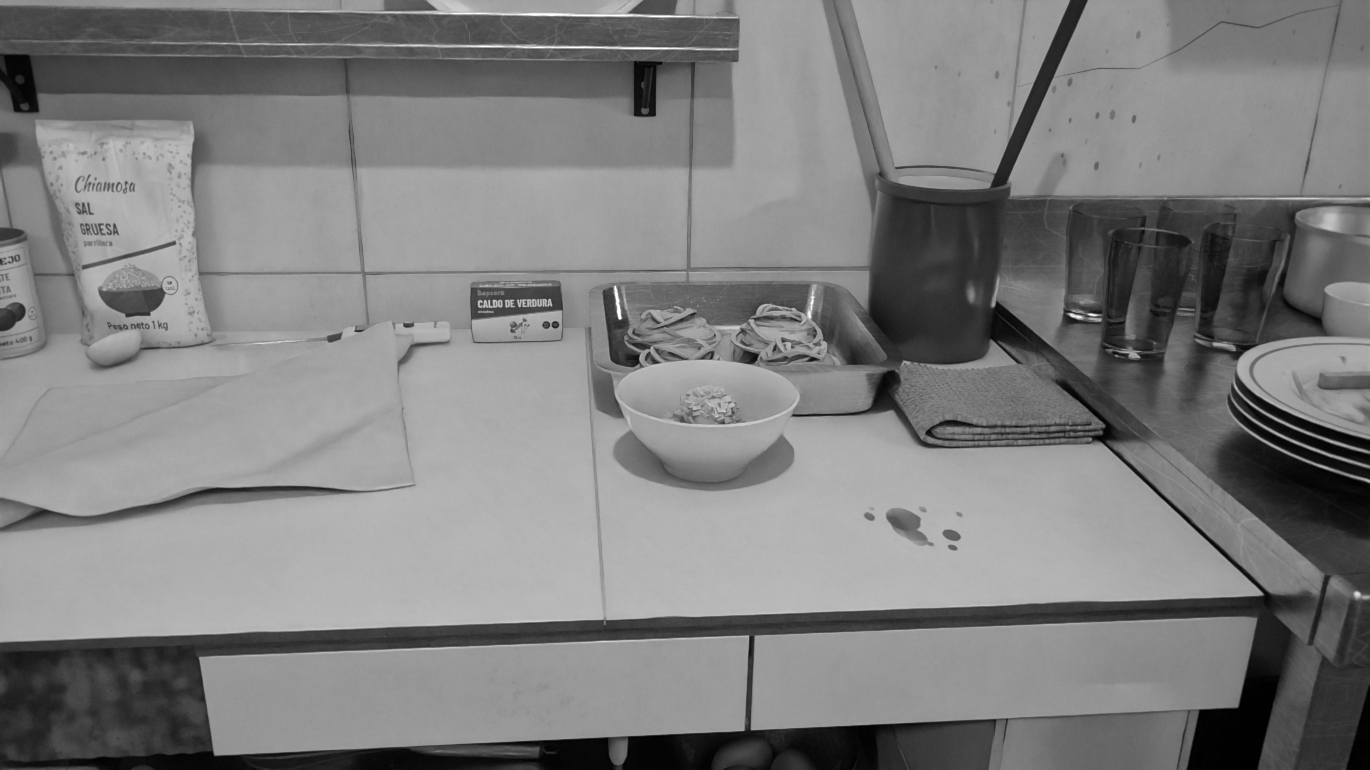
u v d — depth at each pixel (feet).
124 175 3.566
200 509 2.714
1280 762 2.489
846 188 3.962
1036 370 3.483
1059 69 3.889
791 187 3.942
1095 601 2.418
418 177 3.807
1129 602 2.426
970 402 3.264
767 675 2.406
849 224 4.008
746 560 2.544
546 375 3.591
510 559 2.525
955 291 3.649
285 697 2.310
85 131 3.569
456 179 3.821
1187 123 3.999
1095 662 2.477
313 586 2.404
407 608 2.333
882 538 2.650
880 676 2.435
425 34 3.386
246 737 2.334
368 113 3.719
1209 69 3.939
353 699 2.327
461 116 3.751
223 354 3.710
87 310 3.694
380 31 3.370
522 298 3.822
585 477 2.917
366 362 3.364
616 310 3.946
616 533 2.647
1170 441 2.867
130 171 3.567
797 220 3.985
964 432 3.114
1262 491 2.613
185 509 2.713
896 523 2.713
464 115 3.751
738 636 2.366
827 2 3.737
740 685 2.407
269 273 3.874
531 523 2.682
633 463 3.002
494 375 3.582
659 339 3.677
